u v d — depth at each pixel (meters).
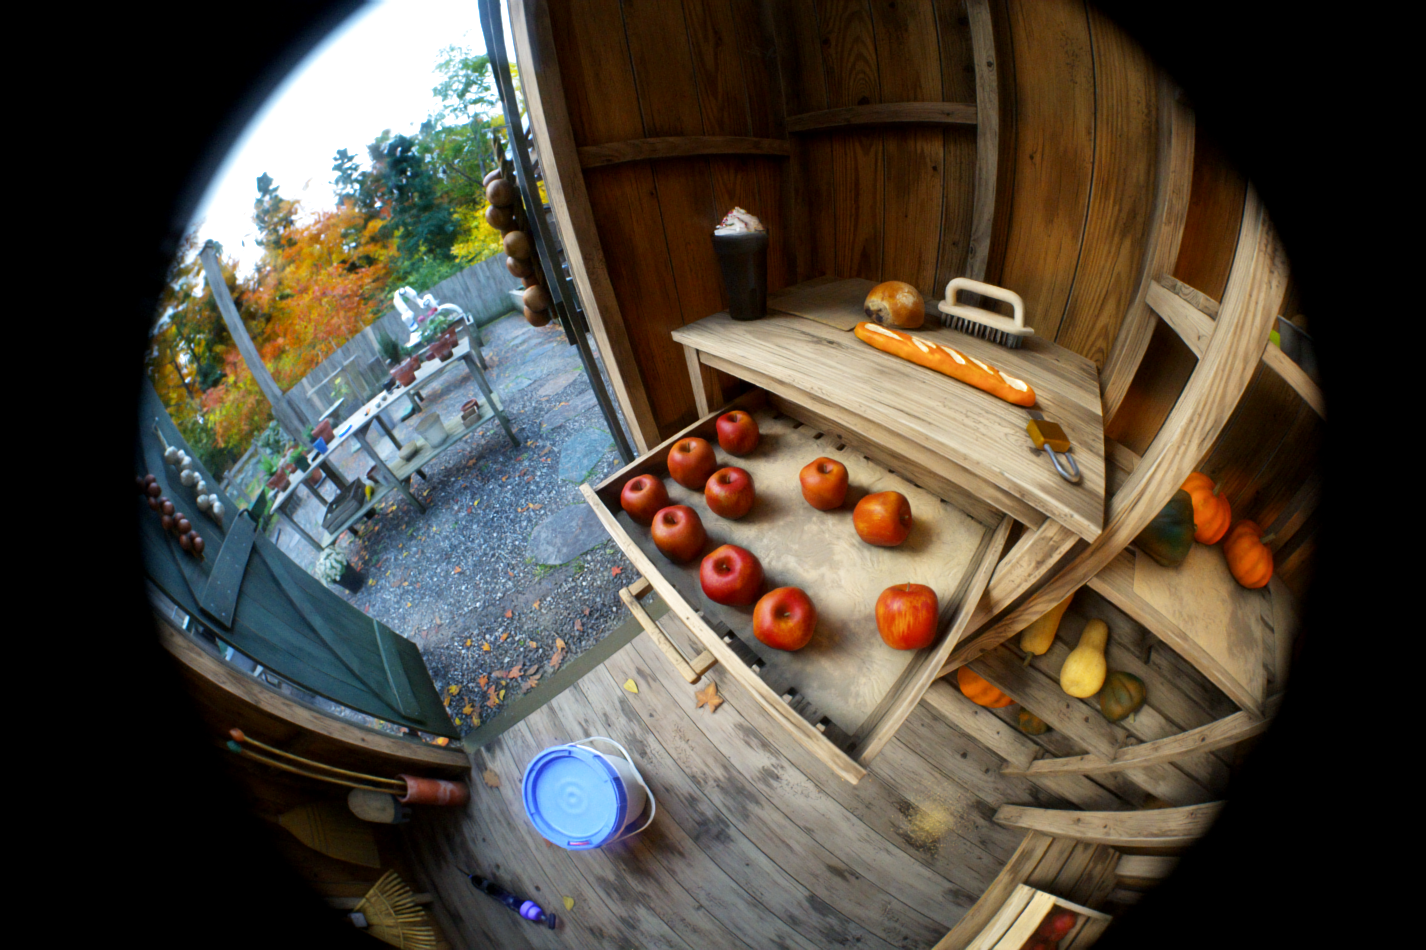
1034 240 0.364
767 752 0.807
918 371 0.354
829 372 0.368
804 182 0.622
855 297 0.556
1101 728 0.294
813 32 0.309
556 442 2.110
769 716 0.890
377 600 1.287
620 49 0.256
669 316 0.649
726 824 0.649
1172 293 0.134
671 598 0.348
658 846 0.598
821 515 0.482
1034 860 0.242
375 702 0.539
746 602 0.375
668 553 0.426
